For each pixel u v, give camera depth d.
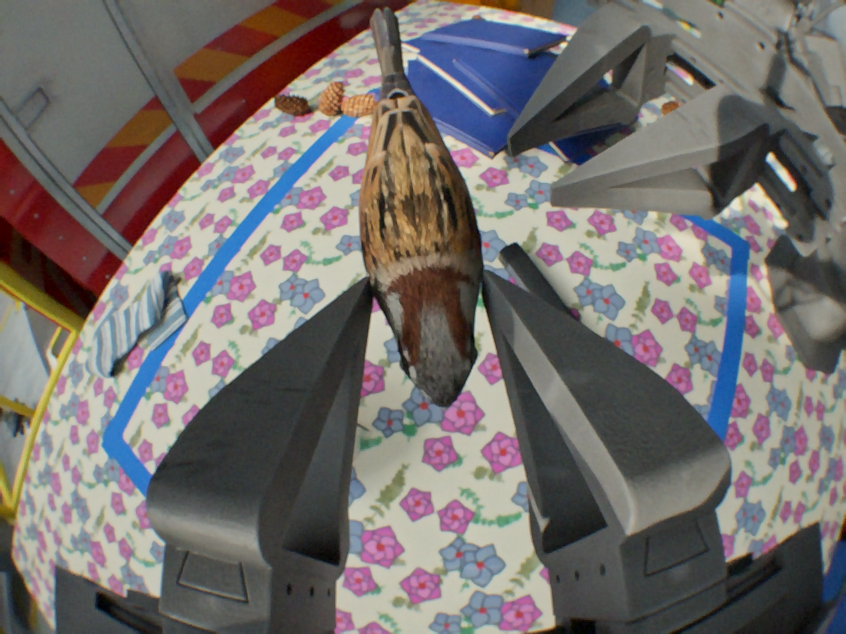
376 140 0.114
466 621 0.240
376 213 0.107
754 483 0.242
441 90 0.439
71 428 0.338
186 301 0.391
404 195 0.103
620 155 0.090
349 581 0.263
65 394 0.359
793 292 0.298
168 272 0.394
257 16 0.810
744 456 0.257
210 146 0.966
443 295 0.090
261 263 0.399
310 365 0.066
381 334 0.351
